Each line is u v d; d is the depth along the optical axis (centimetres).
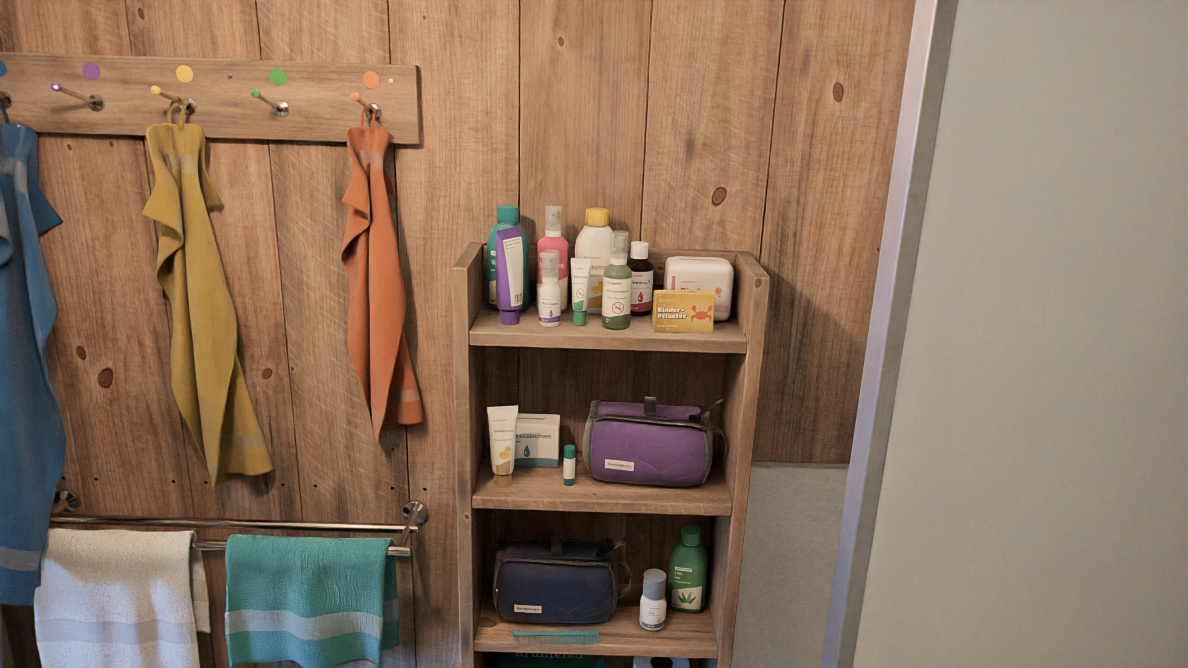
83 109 129.2
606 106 130.8
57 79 127.8
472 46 128.1
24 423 132.0
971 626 62.4
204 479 152.1
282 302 141.5
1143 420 57.0
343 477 151.7
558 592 141.2
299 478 152.0
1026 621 62.2
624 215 136.2
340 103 128.6
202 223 128.4
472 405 130.2
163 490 152.9
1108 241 53.1
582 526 154.6
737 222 136.4
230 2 126.4
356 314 135.4
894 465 58.2
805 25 126.8
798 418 147.4
